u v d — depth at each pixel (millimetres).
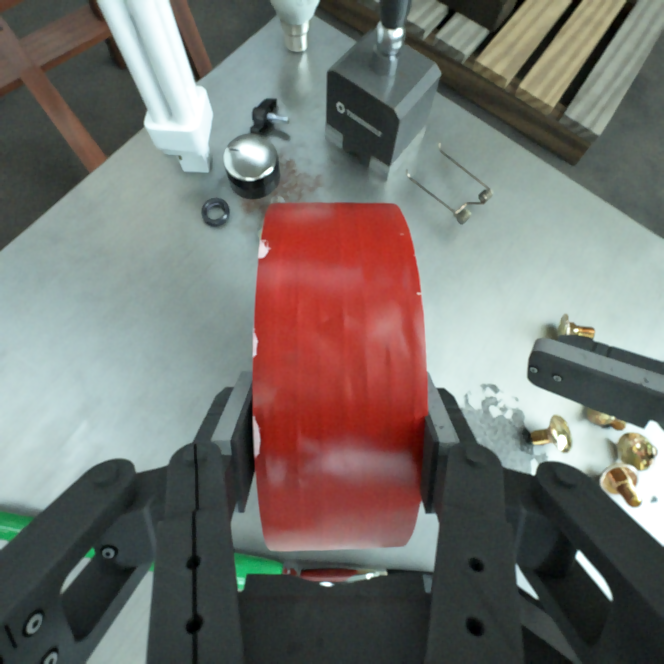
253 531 202
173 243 257
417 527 204
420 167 283
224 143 286
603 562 65
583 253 263
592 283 256
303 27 299
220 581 56
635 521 70
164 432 217
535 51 1581
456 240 263
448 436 95
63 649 67
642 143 1433
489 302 249
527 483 86
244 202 269
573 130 1301
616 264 261
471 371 233
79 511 73
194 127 229
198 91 239
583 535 69
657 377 107
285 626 56
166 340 235
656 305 252
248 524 203
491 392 229
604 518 71
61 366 228
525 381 232
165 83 205
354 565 198
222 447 95
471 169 284
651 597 58
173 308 241
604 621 73
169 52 193
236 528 202
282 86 306
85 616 75
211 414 111
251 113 296
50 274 247
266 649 53
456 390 229
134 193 269
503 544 61
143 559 84
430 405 107
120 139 1369
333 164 282
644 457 204
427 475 99
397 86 233
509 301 249
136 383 225
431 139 292
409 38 1466
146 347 233
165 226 261
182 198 269
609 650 65
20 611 58
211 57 1516
